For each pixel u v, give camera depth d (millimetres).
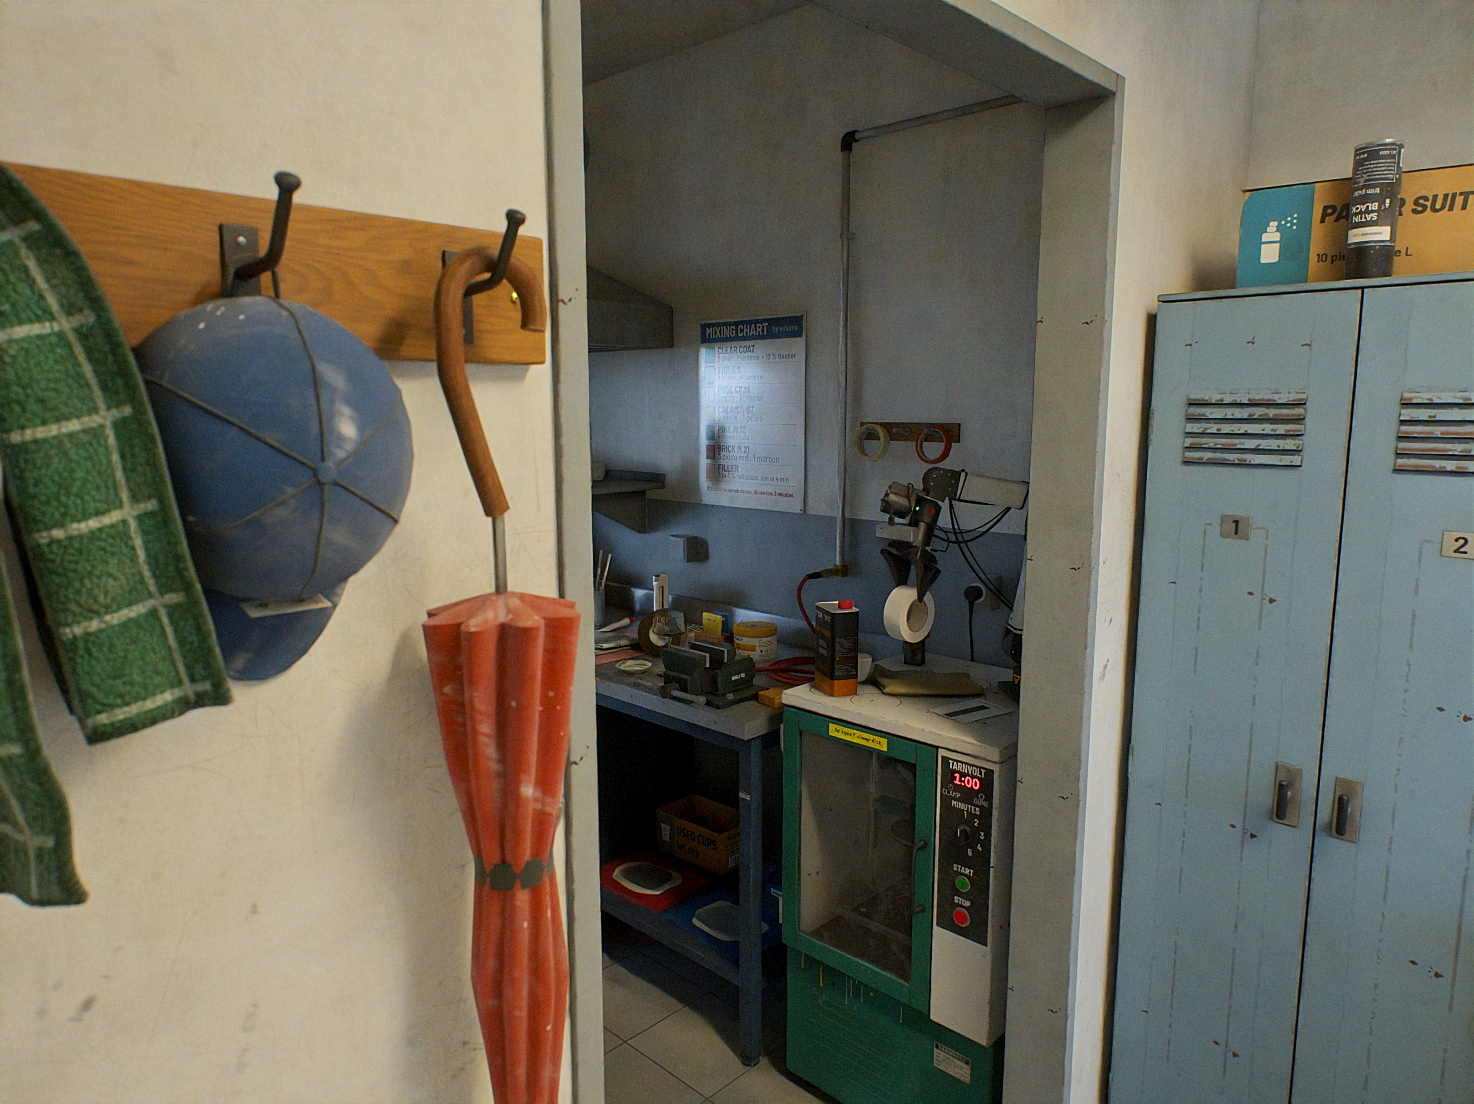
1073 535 1629
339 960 741
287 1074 720
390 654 746
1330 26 1860
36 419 480
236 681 666
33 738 456
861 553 2762
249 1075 700
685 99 3050
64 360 492
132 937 636
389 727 751
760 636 2759
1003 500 2061
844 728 2096
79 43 568
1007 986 1811
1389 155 1444
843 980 2202
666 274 3192
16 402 476
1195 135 1768
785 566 2967
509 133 774
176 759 644
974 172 2400
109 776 617
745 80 2873
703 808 3206
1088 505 1606
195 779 654
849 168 2623
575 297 824
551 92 788
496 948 744
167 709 521
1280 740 1593
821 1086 2285
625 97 3238
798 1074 2334
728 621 2891
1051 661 1681
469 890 818
